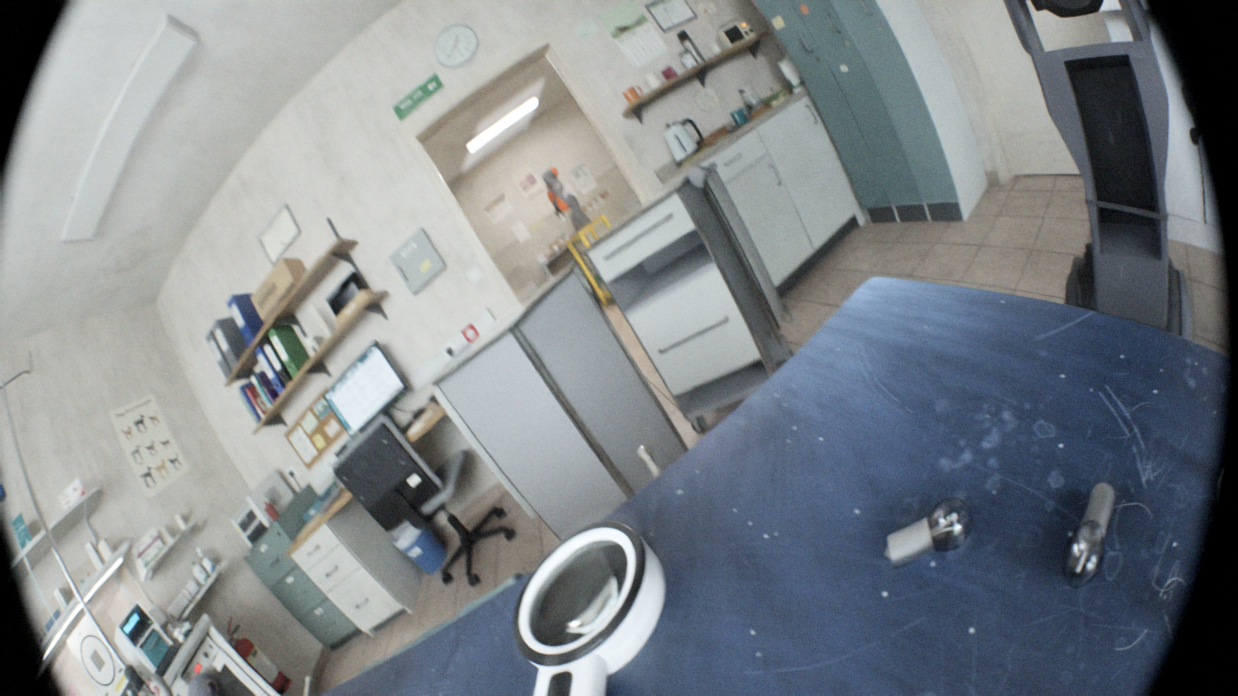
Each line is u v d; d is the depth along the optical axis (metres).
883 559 0.151
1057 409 0.113
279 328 1.908
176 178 1.263
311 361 1.919
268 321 1.815
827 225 2.167
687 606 0.211
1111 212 0.123
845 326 0.322
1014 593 0.083
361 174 2.036
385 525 1.680
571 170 6.623
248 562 1.741
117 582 0.618
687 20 2.219
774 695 0.135
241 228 1.877
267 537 1.754
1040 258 0.882
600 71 2.210
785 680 0.138
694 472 0.312
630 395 1.318
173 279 1.752
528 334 1.042
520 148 6.385
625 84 2.254
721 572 0.217
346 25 1.650
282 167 1.887
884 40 1.255
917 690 0.091
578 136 6.535
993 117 1.225
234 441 2.087
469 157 5.839
